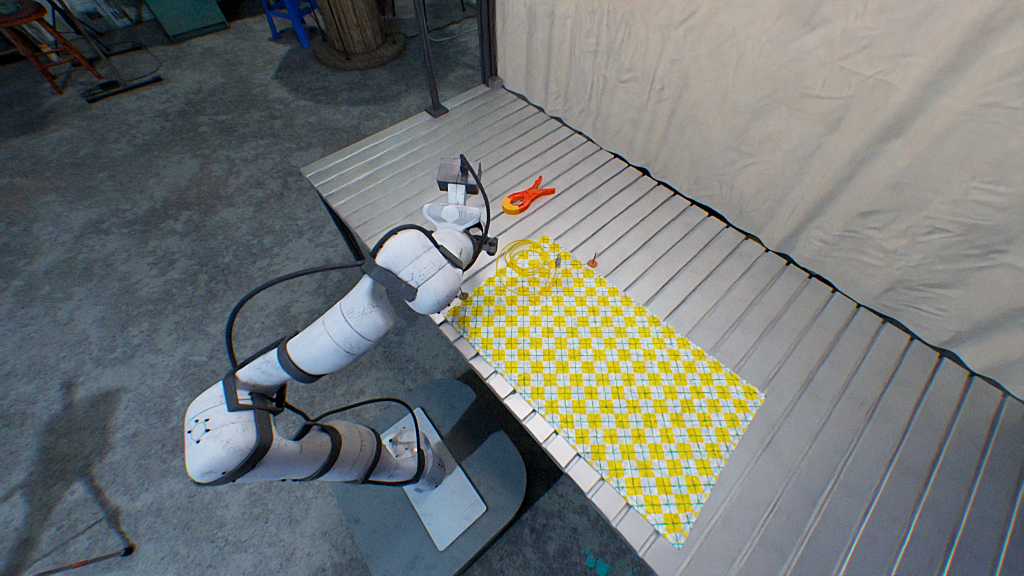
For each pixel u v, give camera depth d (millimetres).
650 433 723
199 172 2256
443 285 441
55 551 1216
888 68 649
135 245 1937
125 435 1416
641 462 694
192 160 2319
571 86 1187
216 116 2583
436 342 1630
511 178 1139
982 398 765
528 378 784
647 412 745
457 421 1158
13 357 1592
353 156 1198
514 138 1255
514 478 1070
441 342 1630
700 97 912
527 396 763
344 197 1093
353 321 438
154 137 2450
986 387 777
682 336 838
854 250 847
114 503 1291
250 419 462
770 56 762
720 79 857
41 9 2510
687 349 821
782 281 927
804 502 662
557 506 1286
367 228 1025
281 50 3113
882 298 853
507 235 1011
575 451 709
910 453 707
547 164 1177
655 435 721
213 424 443
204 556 1209
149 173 2251
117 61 3011
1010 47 545
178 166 2287
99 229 1999
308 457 533
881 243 799
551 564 1197
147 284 1801
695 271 944
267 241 1952
